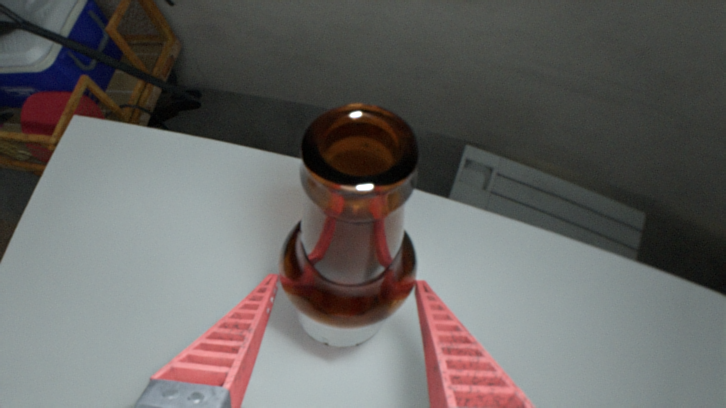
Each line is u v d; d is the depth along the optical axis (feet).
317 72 3.878
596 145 2.943
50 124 3.744
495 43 2.511
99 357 2.219
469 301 1.684
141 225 2.290
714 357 1.227
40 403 2.286
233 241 2.102
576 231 3.261
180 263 2.172
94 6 3.331
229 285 2.065
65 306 2.350
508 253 1.659
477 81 3.001
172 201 2.258
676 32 1.601
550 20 2.069
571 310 1.517
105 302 2.270
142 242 2.268
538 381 1.515
